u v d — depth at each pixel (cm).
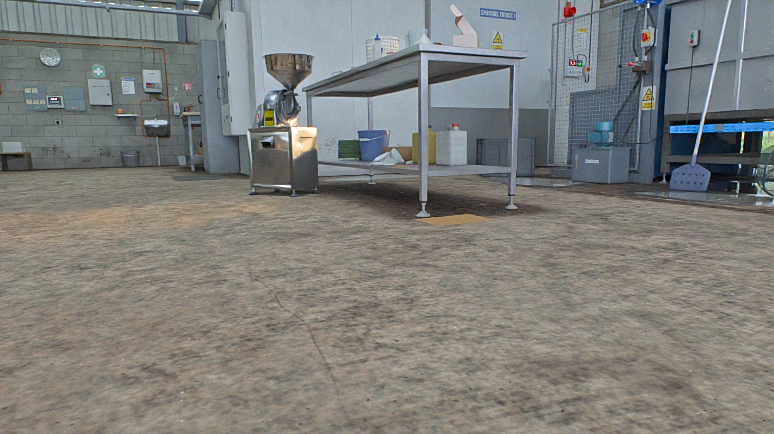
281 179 385.6
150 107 980.7
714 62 374.6
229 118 594.3
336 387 83.9
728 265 159.1
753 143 500.4
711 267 156.9
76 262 177.2
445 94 657.6
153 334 108.6
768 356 93.1
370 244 200.3
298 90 586.5
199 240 214.3
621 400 78.3
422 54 255.8
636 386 82.6
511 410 75.9
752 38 367.0
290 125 399.0
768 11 356.3
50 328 113.2
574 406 76.8
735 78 377.2
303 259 176.3
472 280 146.6
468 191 401.7
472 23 660.1
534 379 85.6
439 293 134.6
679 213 268.8
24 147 895.9
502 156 550.1
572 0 739.1
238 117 590.8
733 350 95.9
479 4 660.7
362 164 355.9
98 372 90.8
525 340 102.2
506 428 71.2
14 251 197.6
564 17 737.1
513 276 150.2
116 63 946.3
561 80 751.0
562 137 767.1
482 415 74.7
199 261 175.8
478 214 276.6
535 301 126.7
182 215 290.8
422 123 261.3
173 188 472.1
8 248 203.6
